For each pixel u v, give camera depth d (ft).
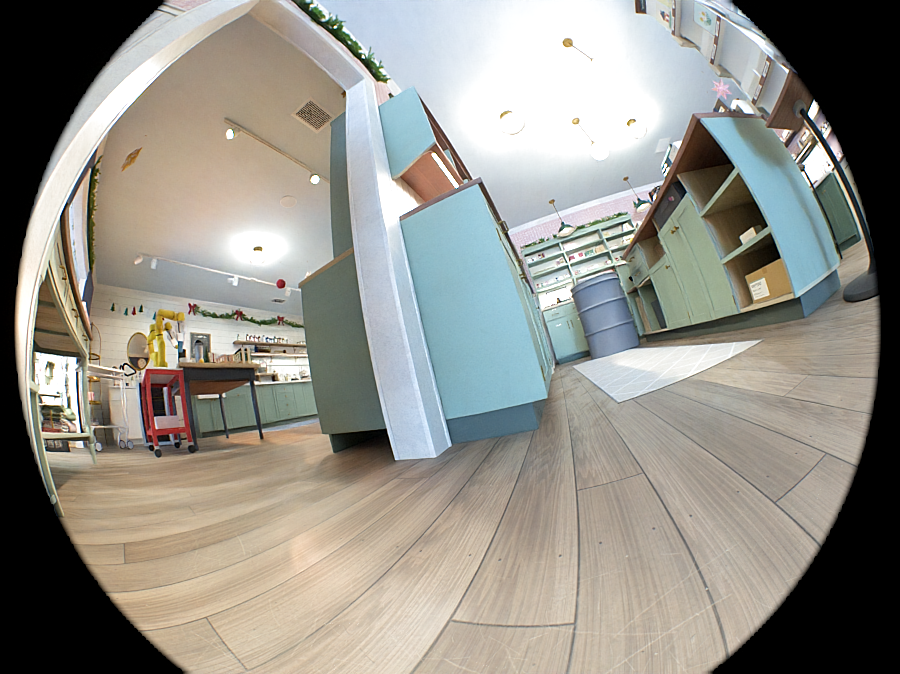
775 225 1.186
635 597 0.300
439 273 2.957
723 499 0.420
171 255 7.673
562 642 0.258
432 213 3.073
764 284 1.811
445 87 5.775
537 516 0.933
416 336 2.758
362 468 2.386
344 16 2.728
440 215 3.023
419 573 0.698
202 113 3.358
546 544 0.714
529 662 0.223
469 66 5.095
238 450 4.526
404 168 3.433
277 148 6.049
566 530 0.757
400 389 2.581
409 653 0.303
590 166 10.425
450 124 7.323
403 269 2.944
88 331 1.660
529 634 0.321
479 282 2.754
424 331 2.971
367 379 3.254
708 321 3.617
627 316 7.886
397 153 3.535
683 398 1.531
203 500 1.344
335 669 0.204
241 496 1.589
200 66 1.963
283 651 0.215
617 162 10.092
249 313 16.195
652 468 0.903
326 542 0.960
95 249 3.607
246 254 10.565
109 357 5.652
